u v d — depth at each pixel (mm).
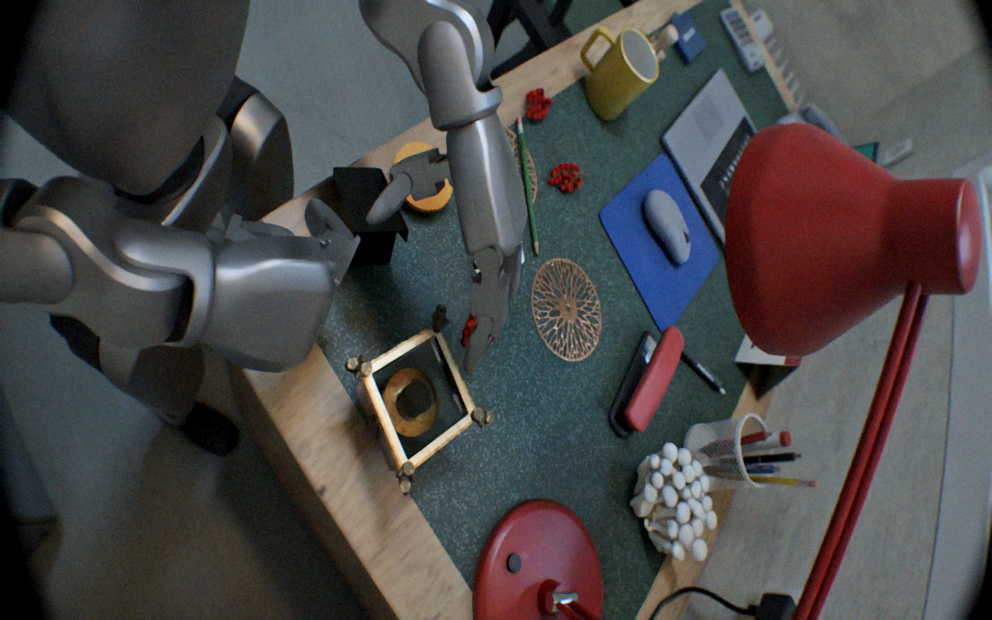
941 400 547
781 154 280
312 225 388
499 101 338
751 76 1115
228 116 502
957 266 210
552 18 1253
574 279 659
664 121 865
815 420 715
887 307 775
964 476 446
